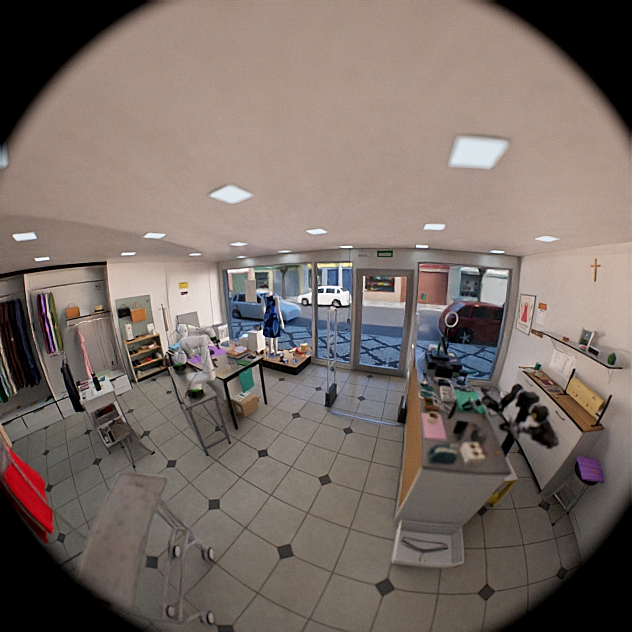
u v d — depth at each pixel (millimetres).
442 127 403
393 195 1051
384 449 1930
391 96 324
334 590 562
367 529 1039
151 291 3390
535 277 1884
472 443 873
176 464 1501
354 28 131
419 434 1193
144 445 1460
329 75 271
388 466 1685
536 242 1331
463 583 391
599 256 709
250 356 2604
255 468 1667
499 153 422
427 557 698
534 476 976
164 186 713
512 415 1754
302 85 304
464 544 699
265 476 1582
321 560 799
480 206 954
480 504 727
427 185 849
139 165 478
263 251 3675
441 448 874
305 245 3153
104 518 310
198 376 1734
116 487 509
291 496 1379
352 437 2167
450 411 1212
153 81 166
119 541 253
